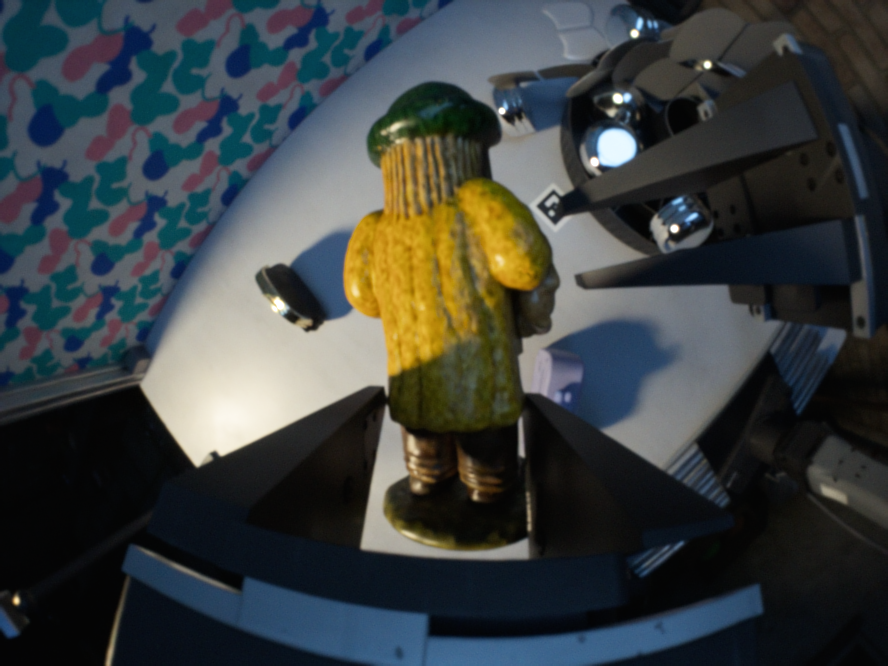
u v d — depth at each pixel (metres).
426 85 0.110
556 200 0.400
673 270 0.093
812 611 0.483
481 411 0.109
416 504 0.125
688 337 0.395
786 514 0.957
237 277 0.457
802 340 0.356
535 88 0.385
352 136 0.419
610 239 0.397
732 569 1.014
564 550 0.066
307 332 0.413
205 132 0.307
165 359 0.489
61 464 1.083
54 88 0.113
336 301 0.443
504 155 0.401
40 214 0.178
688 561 1.063
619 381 0.413
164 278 0.437
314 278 0.444
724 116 0.064
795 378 0.347
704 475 0.387
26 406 0.245
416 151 0.110
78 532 1.890
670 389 0.405
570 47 0.367
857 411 0.810
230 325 0.466
